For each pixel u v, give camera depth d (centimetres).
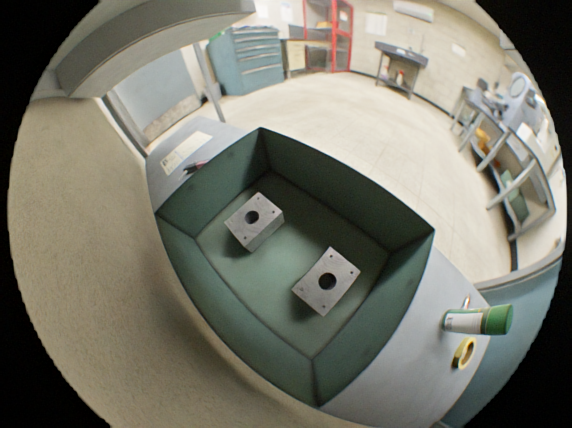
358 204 26.2
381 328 12.0
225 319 15.3
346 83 162.9
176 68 84.6
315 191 34.2
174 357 10.7
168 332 14.6
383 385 11.0
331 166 24.6
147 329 11.1
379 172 64.4
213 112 127.1
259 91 148.1
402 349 15.3
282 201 36.6
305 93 129.0
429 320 17.0
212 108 136.8
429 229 15.7
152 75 68.5
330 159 23.5
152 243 33.1
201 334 21.6
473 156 75.1
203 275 21.8
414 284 12.6
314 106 106.7
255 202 31.1
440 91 120.6
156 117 108.6
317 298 20.9
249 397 11.2
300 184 36.9
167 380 5.6
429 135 87.0
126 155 44.1
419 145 77.2
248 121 99.9
